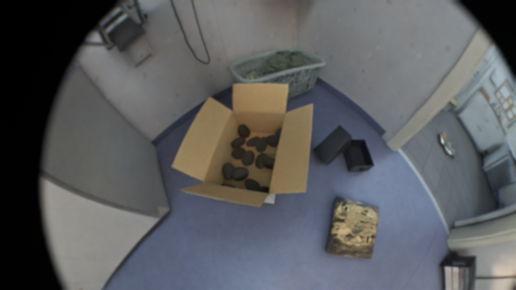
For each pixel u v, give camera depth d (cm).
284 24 51.0
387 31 25.4
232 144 58.7
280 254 51.2
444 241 50.5
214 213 55.3
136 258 42.6
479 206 58.3
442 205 58.8
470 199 60.9
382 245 52.3
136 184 35.9
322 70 73.5
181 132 69.5
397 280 45.9
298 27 55.5
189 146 39.3
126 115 35.1
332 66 65.3
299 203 58.1
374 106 62.8
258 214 56.1
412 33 17.5
